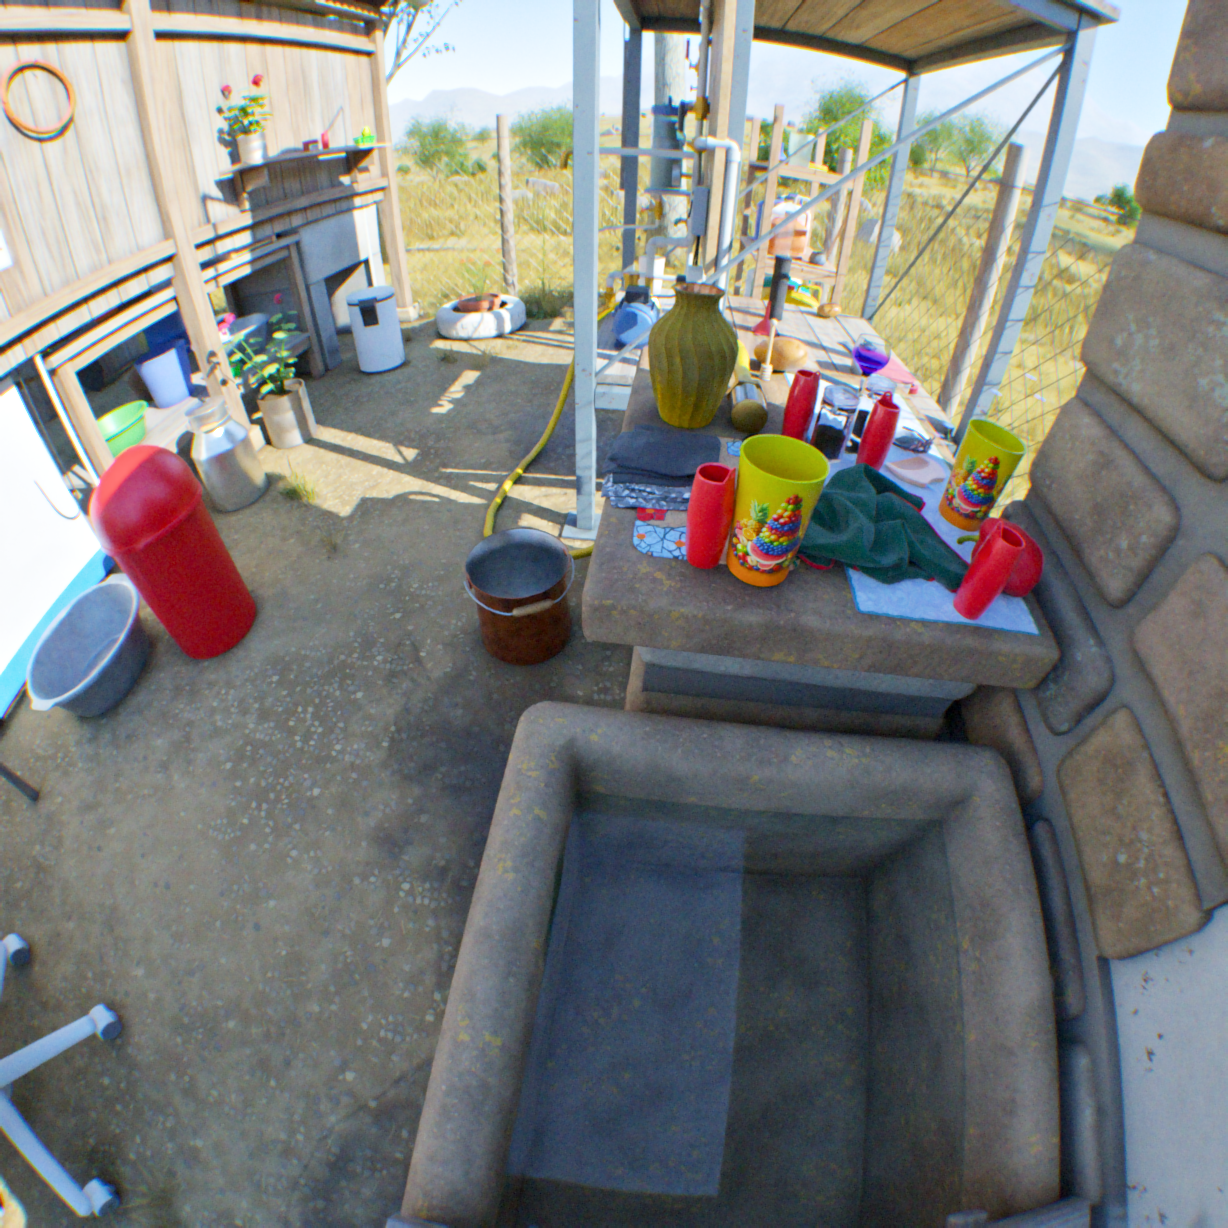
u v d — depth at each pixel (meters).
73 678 1.196
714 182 0.926
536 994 0.435
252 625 1.386
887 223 1.612
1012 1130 0.265
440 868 0.971
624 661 1.325
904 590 0.514
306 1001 0.768
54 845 0.874
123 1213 0.381
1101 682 0.411
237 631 1.323
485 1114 0.314
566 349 2.764
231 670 1.276
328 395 2.442
